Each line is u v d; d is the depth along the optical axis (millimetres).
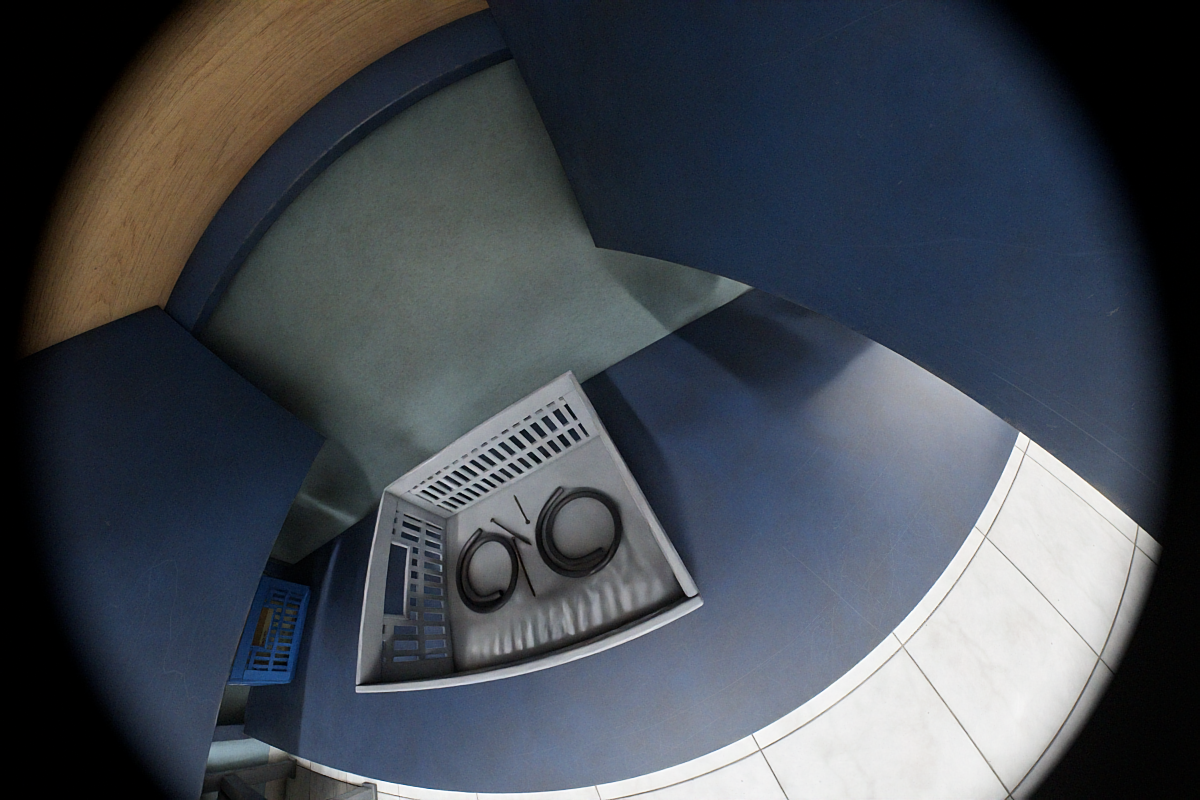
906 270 51
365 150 200
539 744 162
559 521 355
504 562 337
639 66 80
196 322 147
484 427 332
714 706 151
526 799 179
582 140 185
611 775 126
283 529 541
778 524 251
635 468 387
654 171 144
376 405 473
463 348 487
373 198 251
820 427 298
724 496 304
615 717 171
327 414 425
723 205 116
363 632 171
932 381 234
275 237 202
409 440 568
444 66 138
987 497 121
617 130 139
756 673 159
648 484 361
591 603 261
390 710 207
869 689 153
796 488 266
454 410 571
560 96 153
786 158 66
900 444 221
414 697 222
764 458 311
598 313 554
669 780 172
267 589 332
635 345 652
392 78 125
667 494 339
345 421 457
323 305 306
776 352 418
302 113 102
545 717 186
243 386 219
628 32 65
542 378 613
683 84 74
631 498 339
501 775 137
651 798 157
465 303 431
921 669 128
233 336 233
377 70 111
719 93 65
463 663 241
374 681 143
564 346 578
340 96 112
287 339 299
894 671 149
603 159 183
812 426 305
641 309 586
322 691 233
